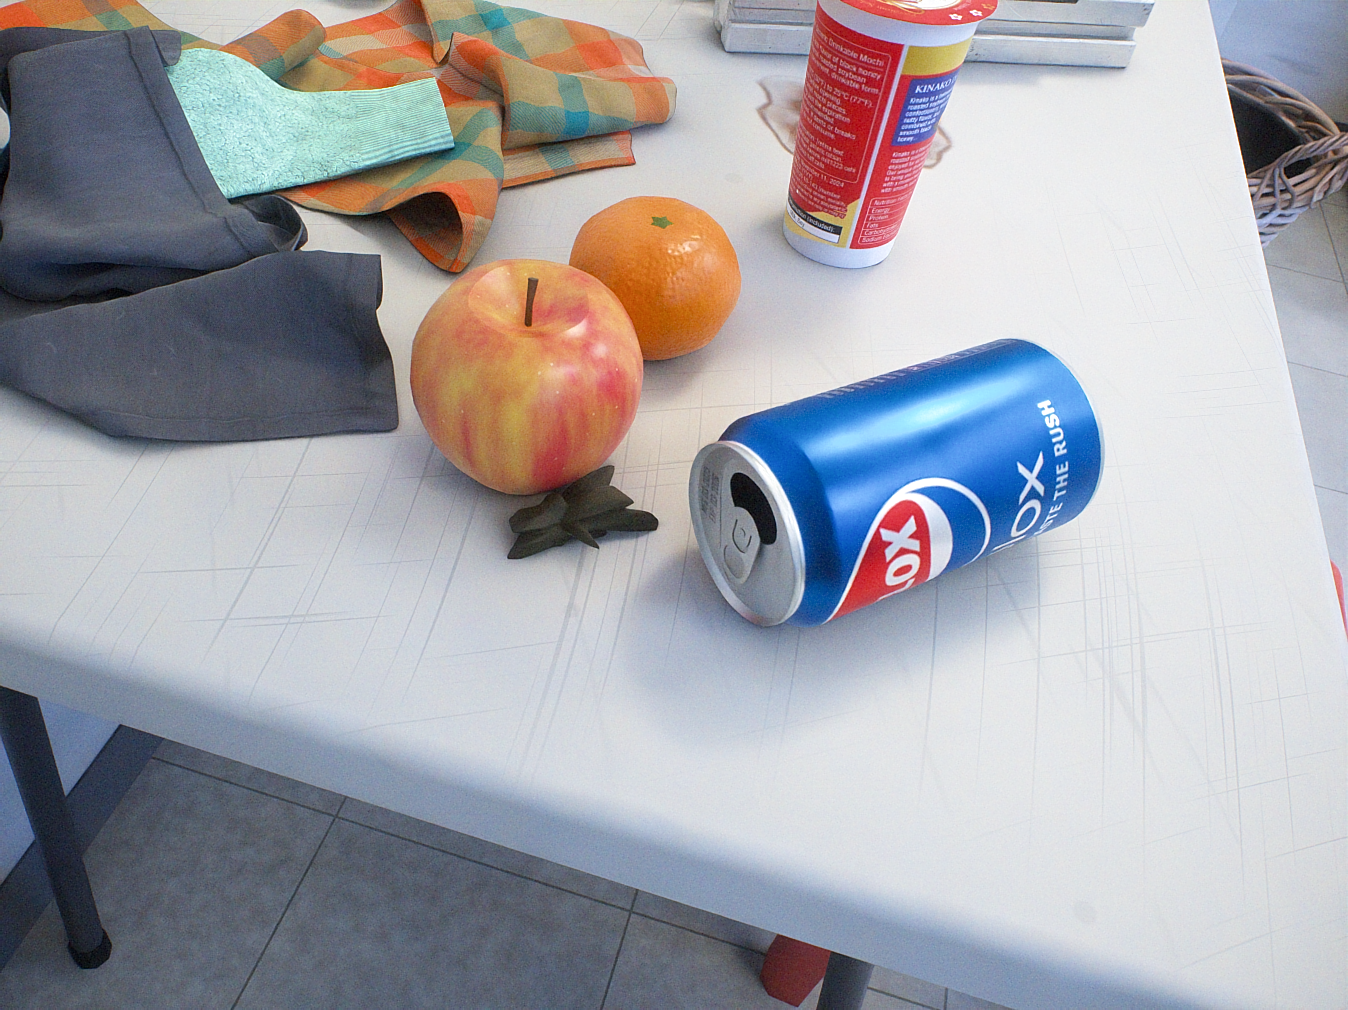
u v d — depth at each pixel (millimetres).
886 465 291
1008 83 610
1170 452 403
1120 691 324
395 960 958
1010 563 355
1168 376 436
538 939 985
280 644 302
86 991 913
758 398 398
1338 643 348
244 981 932
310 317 378
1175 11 717
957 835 285
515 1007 942
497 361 304
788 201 464
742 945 1002
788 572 291
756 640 322
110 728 983
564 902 1011
